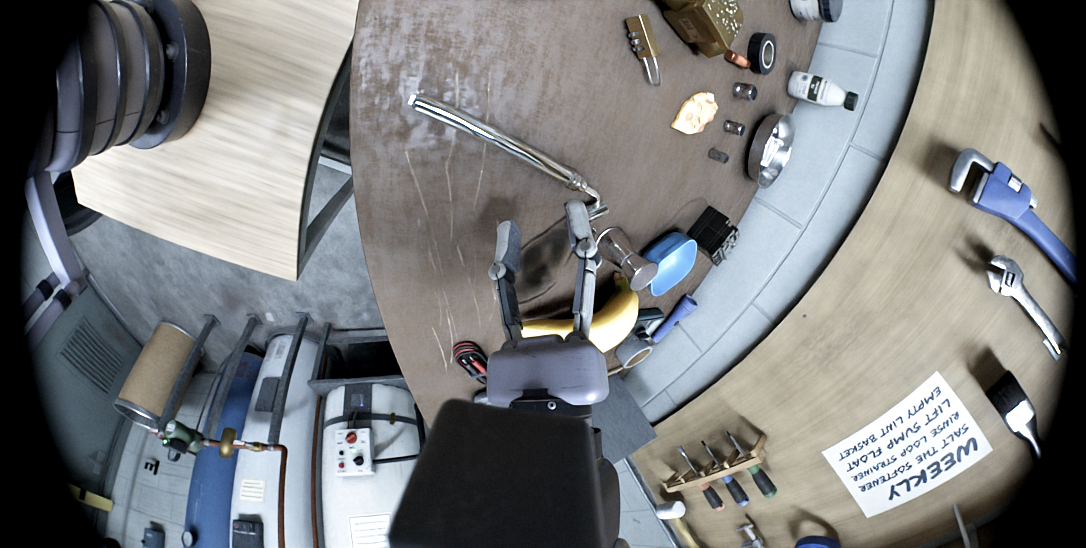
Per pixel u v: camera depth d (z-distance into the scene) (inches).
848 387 8.59
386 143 5.72
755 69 7.94
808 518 7.48
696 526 17.27
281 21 3.86
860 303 8.66
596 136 8.34
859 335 8.51
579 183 8.51
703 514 17.06
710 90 8.52
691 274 19.77
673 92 8.07
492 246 9.71
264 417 23.03
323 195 29.46
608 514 2.42
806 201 12.53
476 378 14.90
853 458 6.53
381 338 46.69
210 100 3.60
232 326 29.70
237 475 12.97
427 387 14.51
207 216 6.13
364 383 36.66
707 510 16.80
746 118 10.50
